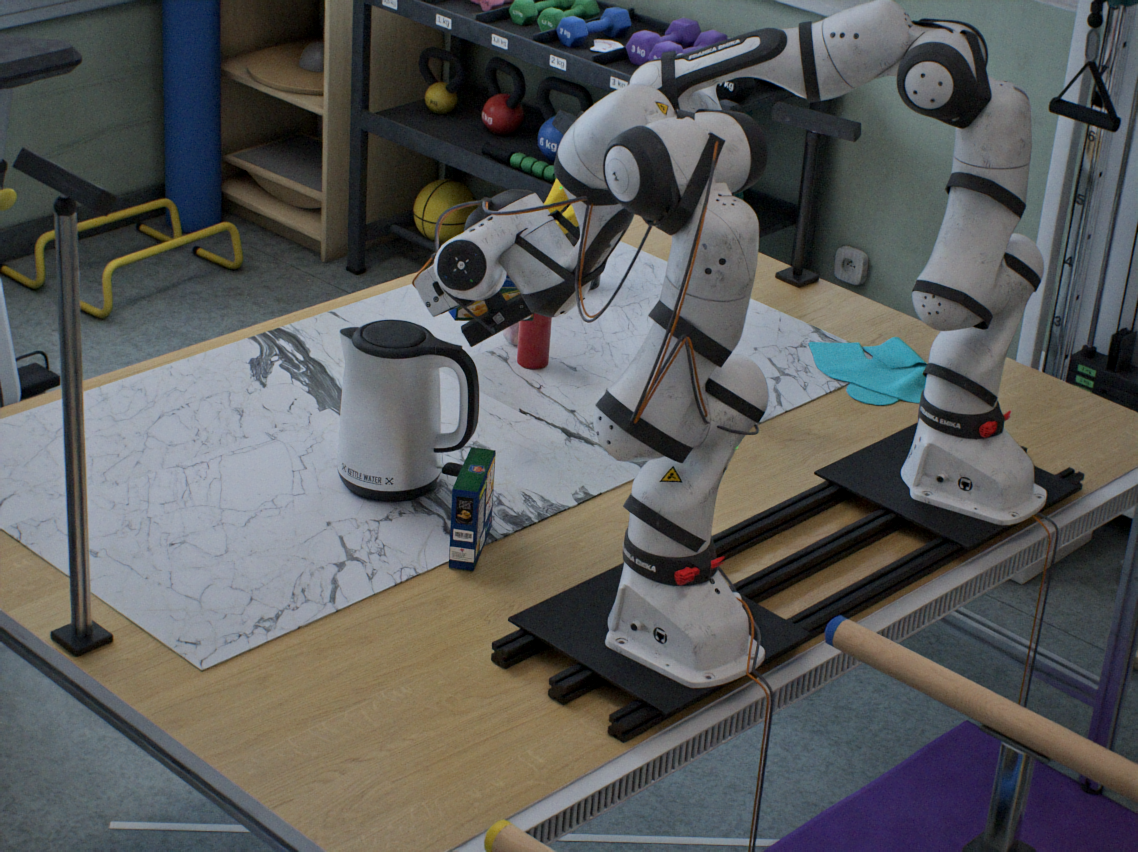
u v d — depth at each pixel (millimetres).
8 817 3822
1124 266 4729
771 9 5241
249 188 6208
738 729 2985
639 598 2974
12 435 3481
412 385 3297
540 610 3075
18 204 5809
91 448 3461
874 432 3695
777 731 4201
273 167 6138
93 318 5571
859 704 4299
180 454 3464
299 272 5902
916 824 3967
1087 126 4274
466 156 5491
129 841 3787
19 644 3077
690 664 2950
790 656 3082
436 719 2894
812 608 3139
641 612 2980
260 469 3439
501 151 5467
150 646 2997
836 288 4208
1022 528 3444
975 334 3371
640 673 2955
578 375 3801
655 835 3899
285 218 6037
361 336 3310
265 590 3135
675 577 2940
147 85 5987
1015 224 3257
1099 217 4734
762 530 3339
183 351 3786
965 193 3242
